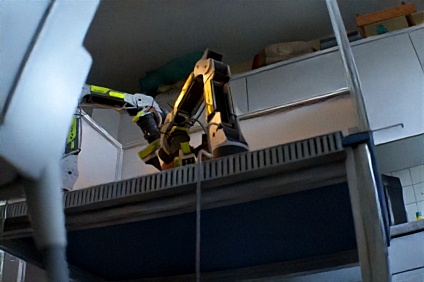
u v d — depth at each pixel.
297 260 1.400
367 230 0.725
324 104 1.736
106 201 0.951
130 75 3.287
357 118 0.822
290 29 2.885
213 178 0.857
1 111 0.416
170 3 2.703
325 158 0.793
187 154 1.254
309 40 2.966
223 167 0.861
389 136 2.000
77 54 0.537
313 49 2.550
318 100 1.752
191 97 1.393
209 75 1.227
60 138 0.493
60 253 0.426
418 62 2.120
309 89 2.350
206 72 1.244
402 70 2.143
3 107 0.419
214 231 1.176
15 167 0.429
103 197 0.954
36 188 0.447
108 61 3.152
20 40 0.448
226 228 1.158
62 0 0.518
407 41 2.215
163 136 1.406
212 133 1.091
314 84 2.352
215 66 1.238
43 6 0.486
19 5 0.449
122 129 2.841
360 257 0.695
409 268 1.416
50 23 0.495
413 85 2.070
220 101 1.220
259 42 2.996
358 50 2.334
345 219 1.120
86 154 1.832
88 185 1.795
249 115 1.844
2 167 0.444
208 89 1.191
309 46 2.556
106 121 2.758
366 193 0.750
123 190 0.940
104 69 3.225
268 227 1.154
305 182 0.830
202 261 1.411
